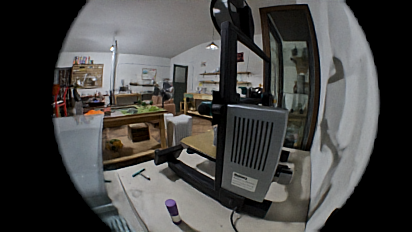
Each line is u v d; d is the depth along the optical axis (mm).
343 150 141
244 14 341
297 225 145
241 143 233
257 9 2021
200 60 4956
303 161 454
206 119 4375
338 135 191
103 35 2348
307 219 151
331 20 188
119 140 1515
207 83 4792
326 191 144
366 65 78
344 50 156
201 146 445
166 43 4385
